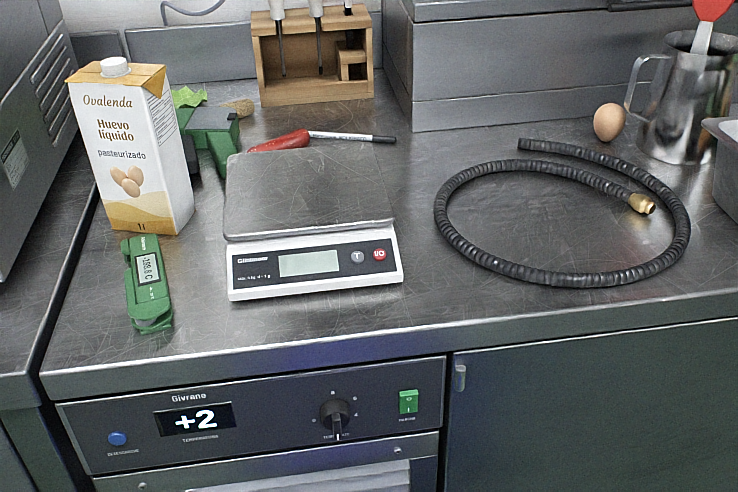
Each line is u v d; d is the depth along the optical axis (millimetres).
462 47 939
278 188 793
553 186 871
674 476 894
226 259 709
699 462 883
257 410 702
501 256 752
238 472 763
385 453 782
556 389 753
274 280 694
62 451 724
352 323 669
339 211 749
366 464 789
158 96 724
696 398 801
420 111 987
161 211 784
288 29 1034
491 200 847
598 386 761
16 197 755
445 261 747
